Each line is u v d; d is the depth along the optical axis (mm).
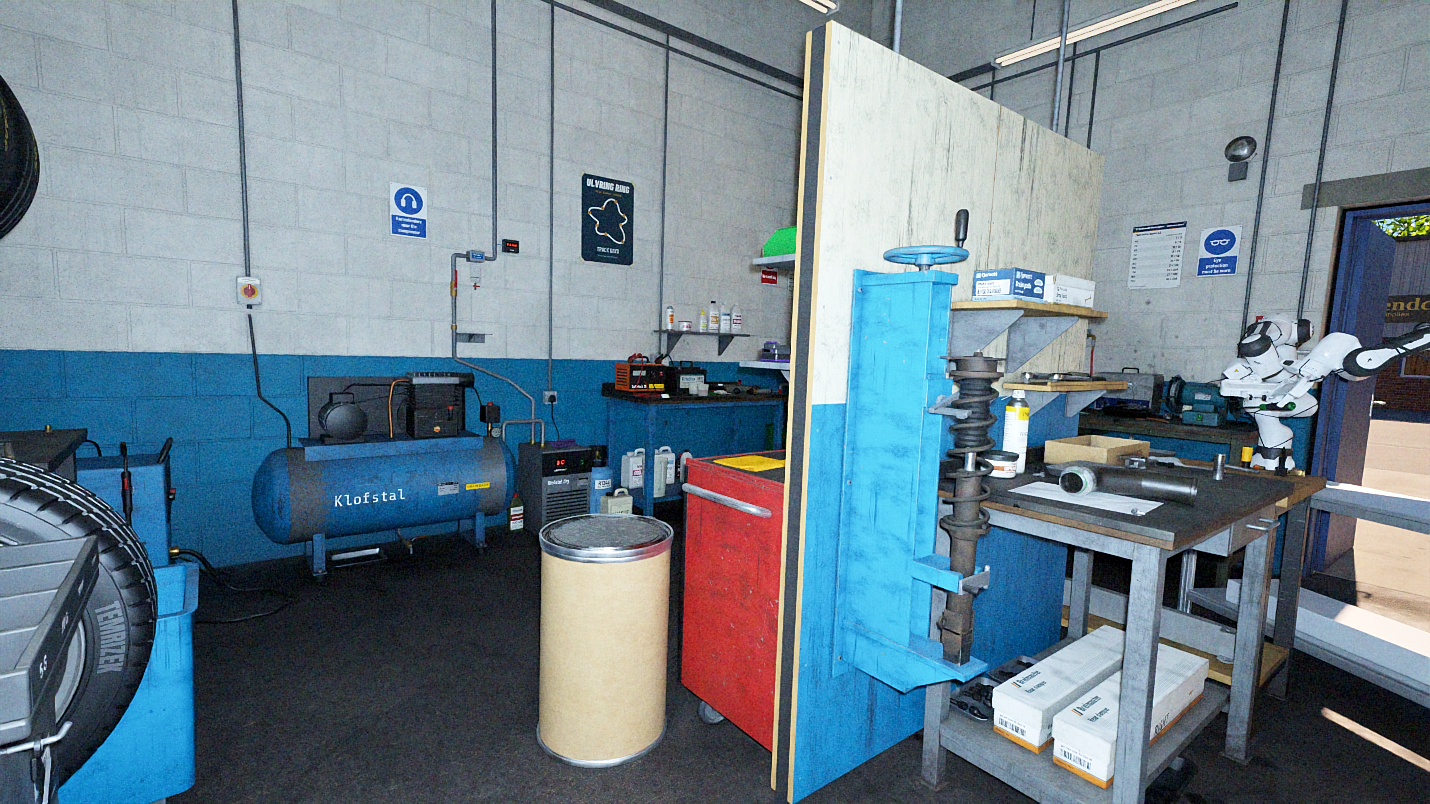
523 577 3372
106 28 2957
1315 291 3718
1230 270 4005
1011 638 2295
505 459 3751
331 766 1875
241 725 2058
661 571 1959
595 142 4453
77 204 2948
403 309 3802
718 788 1827
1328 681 2616
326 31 3451
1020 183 2028
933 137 1727
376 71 3607
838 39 1470
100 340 3033
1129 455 2139
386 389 3669
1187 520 1460
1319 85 3690
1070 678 1880
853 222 1563
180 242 3169
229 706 2159
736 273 5347
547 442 4284
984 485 1446
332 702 2193
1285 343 2883
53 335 2941
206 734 2010
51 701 1004
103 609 1107
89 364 3019
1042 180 2111
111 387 3071
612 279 4635
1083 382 2106
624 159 4602
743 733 2086
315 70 3436
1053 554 2443
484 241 4052
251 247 3338
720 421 5396
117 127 3005
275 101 3344
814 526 1584
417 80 3736
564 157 4325
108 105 2981
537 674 2407
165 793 1599
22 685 649
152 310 3131
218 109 3211
